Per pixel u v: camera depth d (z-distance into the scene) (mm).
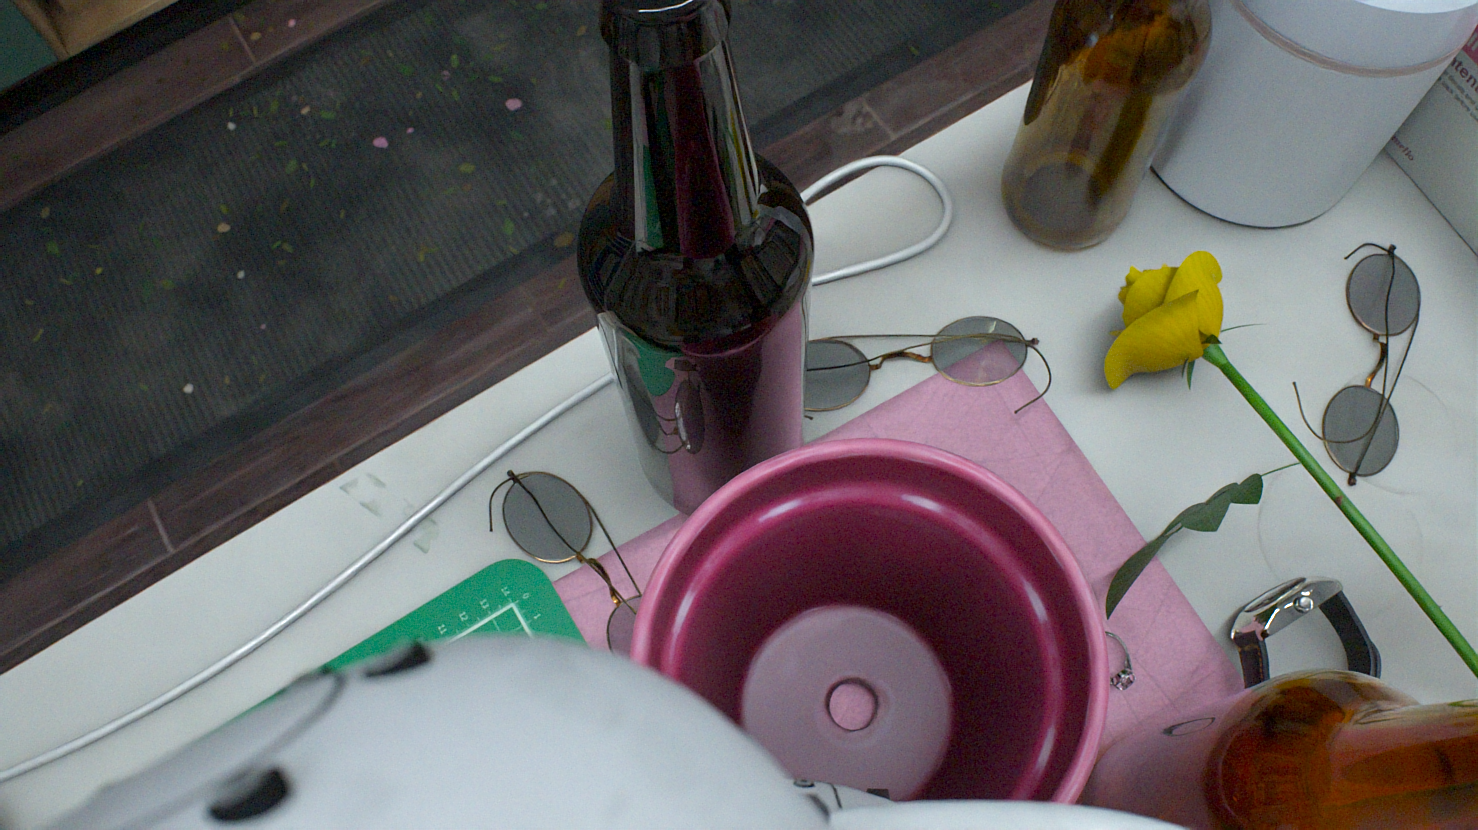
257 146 1642
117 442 1474
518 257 1545
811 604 448
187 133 1660
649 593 340
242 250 1575
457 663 73
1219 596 455
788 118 1607
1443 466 470
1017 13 1663
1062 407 490
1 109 1648
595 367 509
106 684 466
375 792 58
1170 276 457
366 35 1709
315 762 61
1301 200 492
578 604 469
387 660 73
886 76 1629
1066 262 517
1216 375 492
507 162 1605
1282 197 490
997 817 132
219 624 474
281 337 1519
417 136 1631
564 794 60
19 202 1637
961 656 425
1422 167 513
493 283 1532
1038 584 364
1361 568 456
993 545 373
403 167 1612
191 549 1417
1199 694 441
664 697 75
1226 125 467
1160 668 446
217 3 1721
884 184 537
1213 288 454
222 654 469
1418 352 491
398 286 1539
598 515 483
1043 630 362
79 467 1464
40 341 1540
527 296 1529
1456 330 494
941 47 1645
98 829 60
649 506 483
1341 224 517
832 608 449
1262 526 465
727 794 67
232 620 474
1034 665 366
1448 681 437
